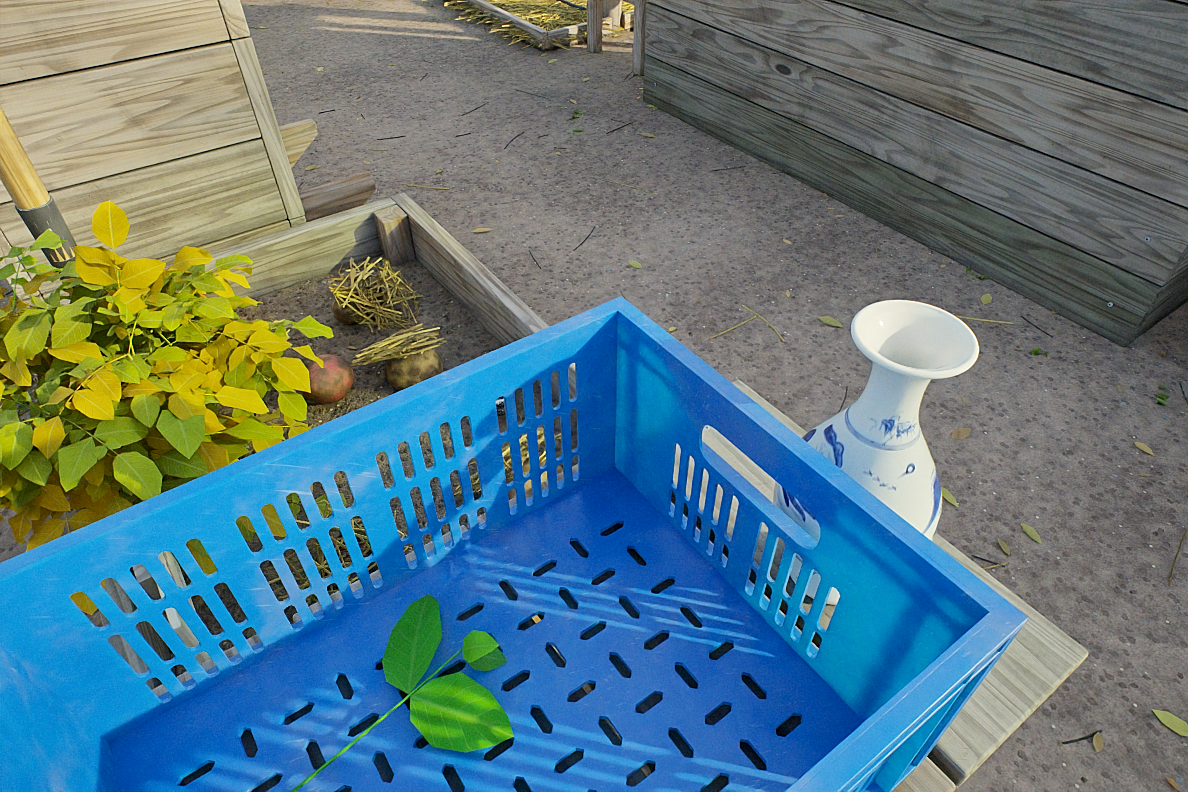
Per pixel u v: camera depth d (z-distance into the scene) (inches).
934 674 12.26
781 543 22.25
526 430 20.18
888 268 63.56
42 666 15.30
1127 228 52.11
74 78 38.03
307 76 96.86
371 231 50.51
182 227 45.14
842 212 70.47
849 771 11.17
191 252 28.30
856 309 59.36
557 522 22.20
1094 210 53.40
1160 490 45.66
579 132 83.85
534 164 78.22
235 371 29.68
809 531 18.12
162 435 27.20
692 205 71.66
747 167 77.31
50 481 27.12
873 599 15.63
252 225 47.54
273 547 17.19
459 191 74.08
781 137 74.63
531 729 17.76
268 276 48.02
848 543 15.57
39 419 25.87
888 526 14.45
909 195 65.32
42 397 26.31
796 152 73.82
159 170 42.68
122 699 17.09
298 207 48.59
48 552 14.16
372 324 46.36
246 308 47.52
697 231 68.14
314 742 18.12
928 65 59.18
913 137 62.73
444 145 81.70
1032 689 18.94
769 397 52.00
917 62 59.82
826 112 68.93
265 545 17.01
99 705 16.78
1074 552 42.42
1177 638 38.53
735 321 58.30
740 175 76.04
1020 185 57.00
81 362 26.60
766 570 18.71
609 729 18.30
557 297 60.90
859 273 63.03
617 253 65.59
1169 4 45.26
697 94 82.02
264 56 102.43
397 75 96.89
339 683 19.20
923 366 16.35
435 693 17.83
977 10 54.47
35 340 26.85
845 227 68.50
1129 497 45.28
